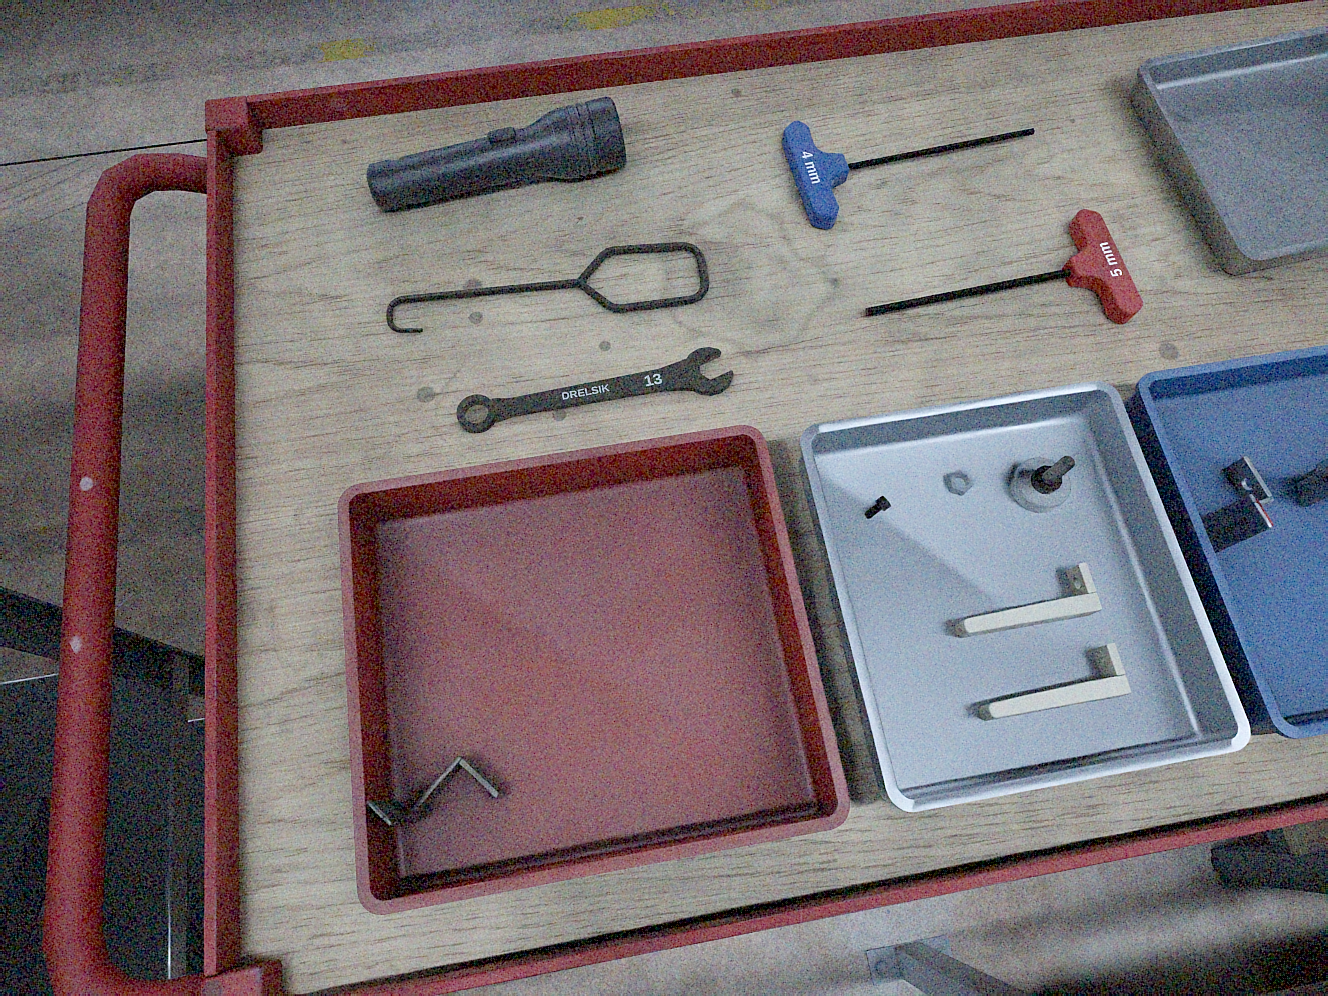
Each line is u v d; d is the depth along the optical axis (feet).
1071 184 1.946
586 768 1.490
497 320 1.803
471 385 1.751
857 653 1.463
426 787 1.475
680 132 1.979
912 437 1.703
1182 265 1.877
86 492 1.636
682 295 1.831
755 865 1.454
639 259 1.860
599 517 1.646
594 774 1.487
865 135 1.984
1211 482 1.690
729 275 1.850
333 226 1.876
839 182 1.919
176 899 2.633
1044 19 2.058
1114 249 1.833
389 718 1.510
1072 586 1.606
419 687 1.532
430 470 1.687
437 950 1.403
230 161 1.918
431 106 1.983
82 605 1.564
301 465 1.686
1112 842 1.459
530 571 1.608
